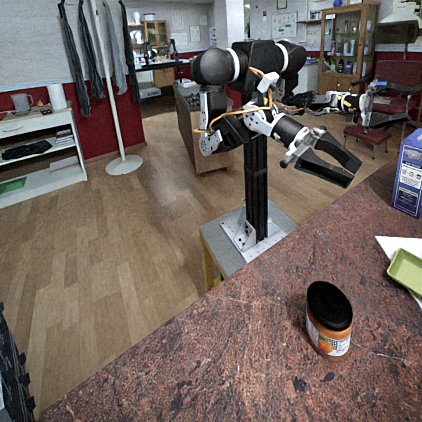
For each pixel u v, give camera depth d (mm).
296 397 312
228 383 329
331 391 315
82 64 2288
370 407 299
